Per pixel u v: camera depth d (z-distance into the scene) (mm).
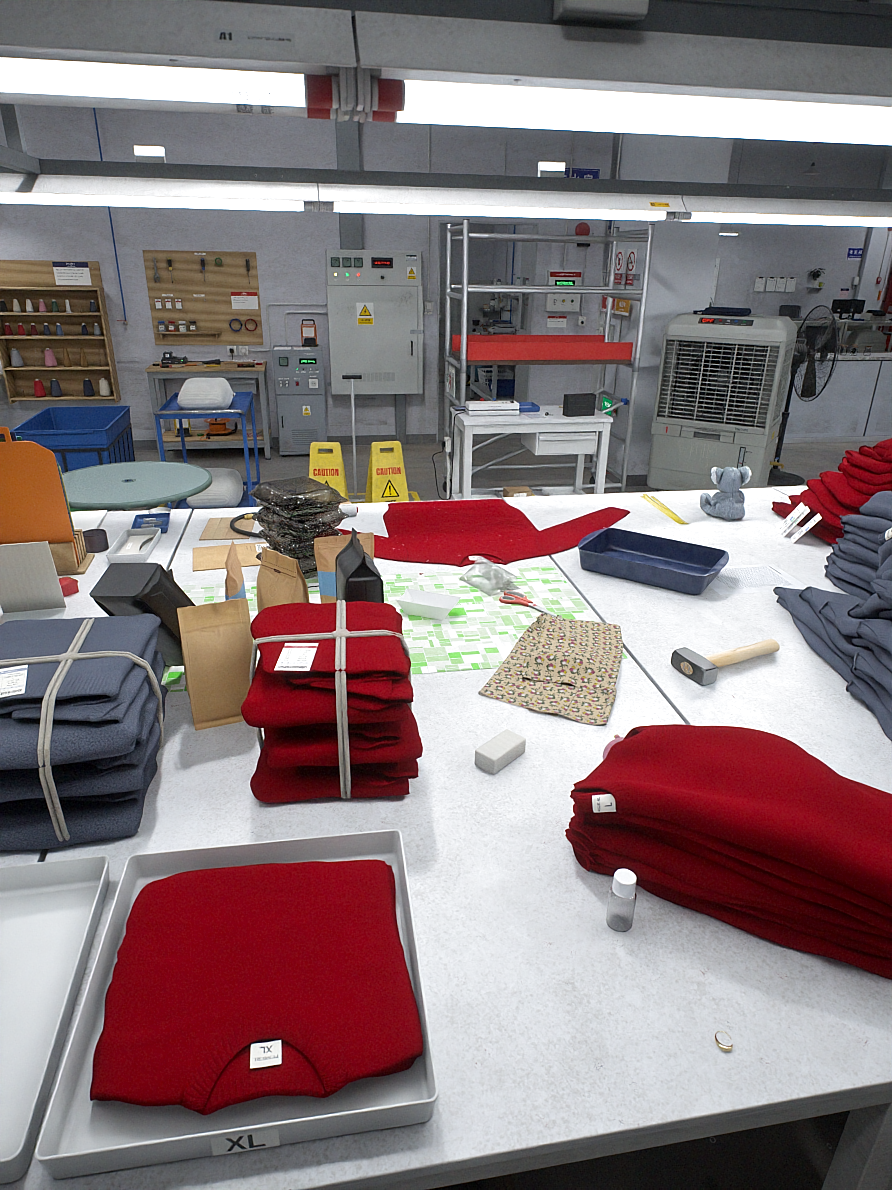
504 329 10089
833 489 2572
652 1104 881
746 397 5595
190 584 2246
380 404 7786
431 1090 865
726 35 784
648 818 1117
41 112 6330
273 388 7541
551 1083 902
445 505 2972
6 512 2195
